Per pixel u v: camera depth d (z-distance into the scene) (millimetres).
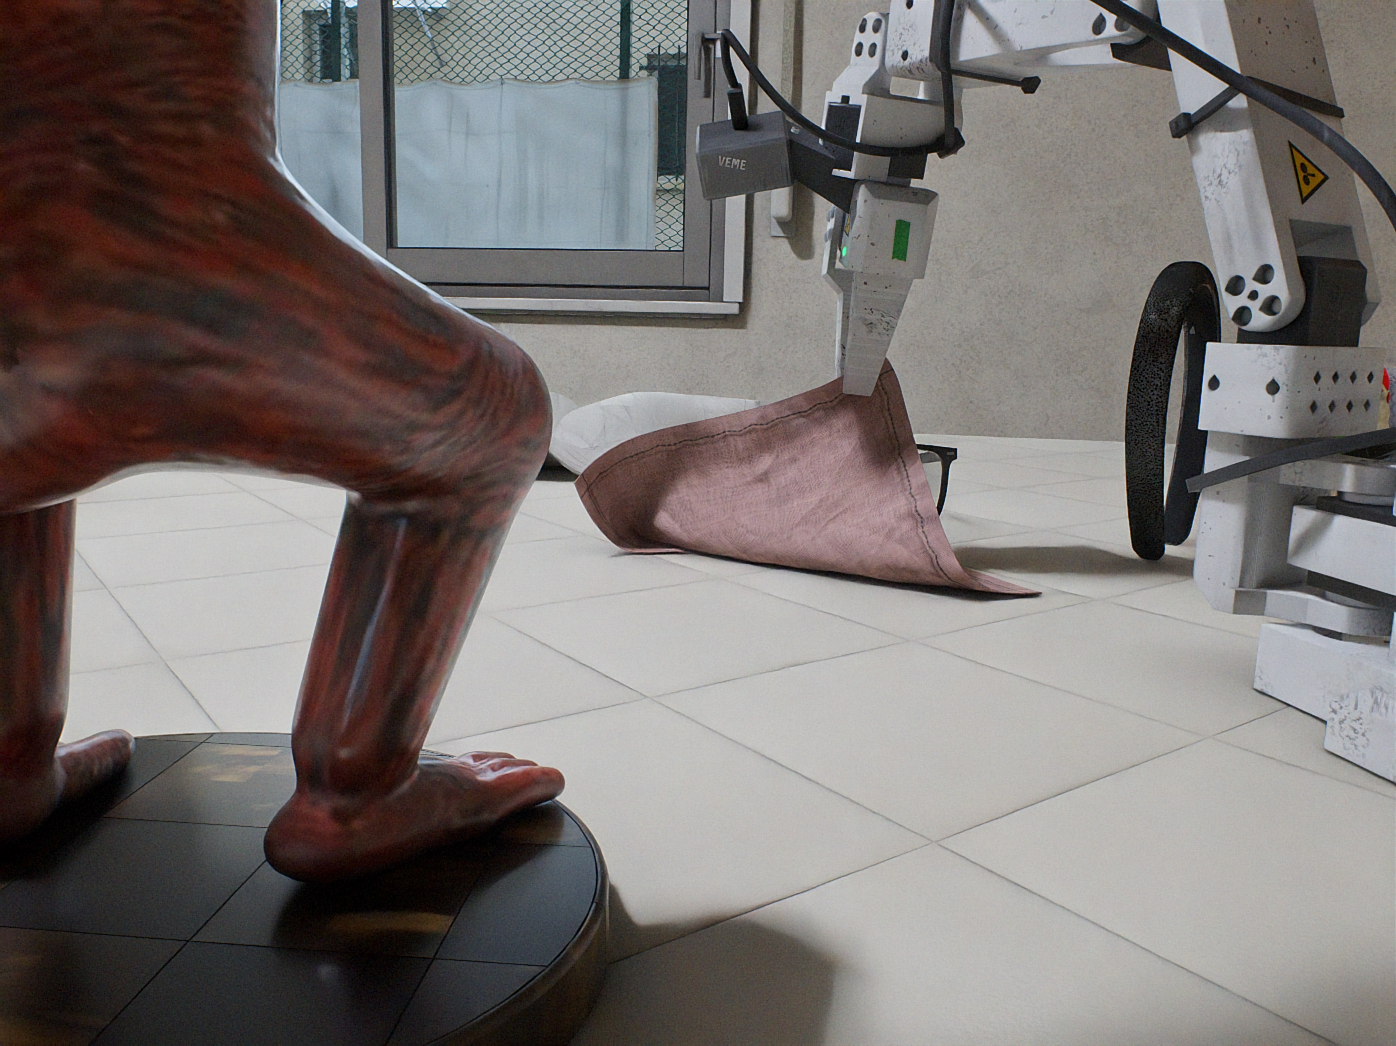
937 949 210
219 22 147
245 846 208
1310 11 369
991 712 340
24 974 166
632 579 501
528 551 555
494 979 168
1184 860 247
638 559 542
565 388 2227
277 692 343
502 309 2217
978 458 979
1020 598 482
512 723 322
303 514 641
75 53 133
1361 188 1942
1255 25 350
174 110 140
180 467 155
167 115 139
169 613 428
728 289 2109
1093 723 332
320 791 190
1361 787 288
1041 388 2087
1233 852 251
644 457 564
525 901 191
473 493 192
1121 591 499
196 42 144
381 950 175
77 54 133
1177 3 358
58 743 228
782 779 287
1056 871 241
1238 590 360
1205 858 248
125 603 441
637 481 567
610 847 248
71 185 127
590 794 275
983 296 2073
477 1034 157
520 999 164
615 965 203
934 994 196
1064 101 1992
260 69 155
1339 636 362
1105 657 398
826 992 196
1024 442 1121
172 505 660
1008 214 2041
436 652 194
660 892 229
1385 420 599
